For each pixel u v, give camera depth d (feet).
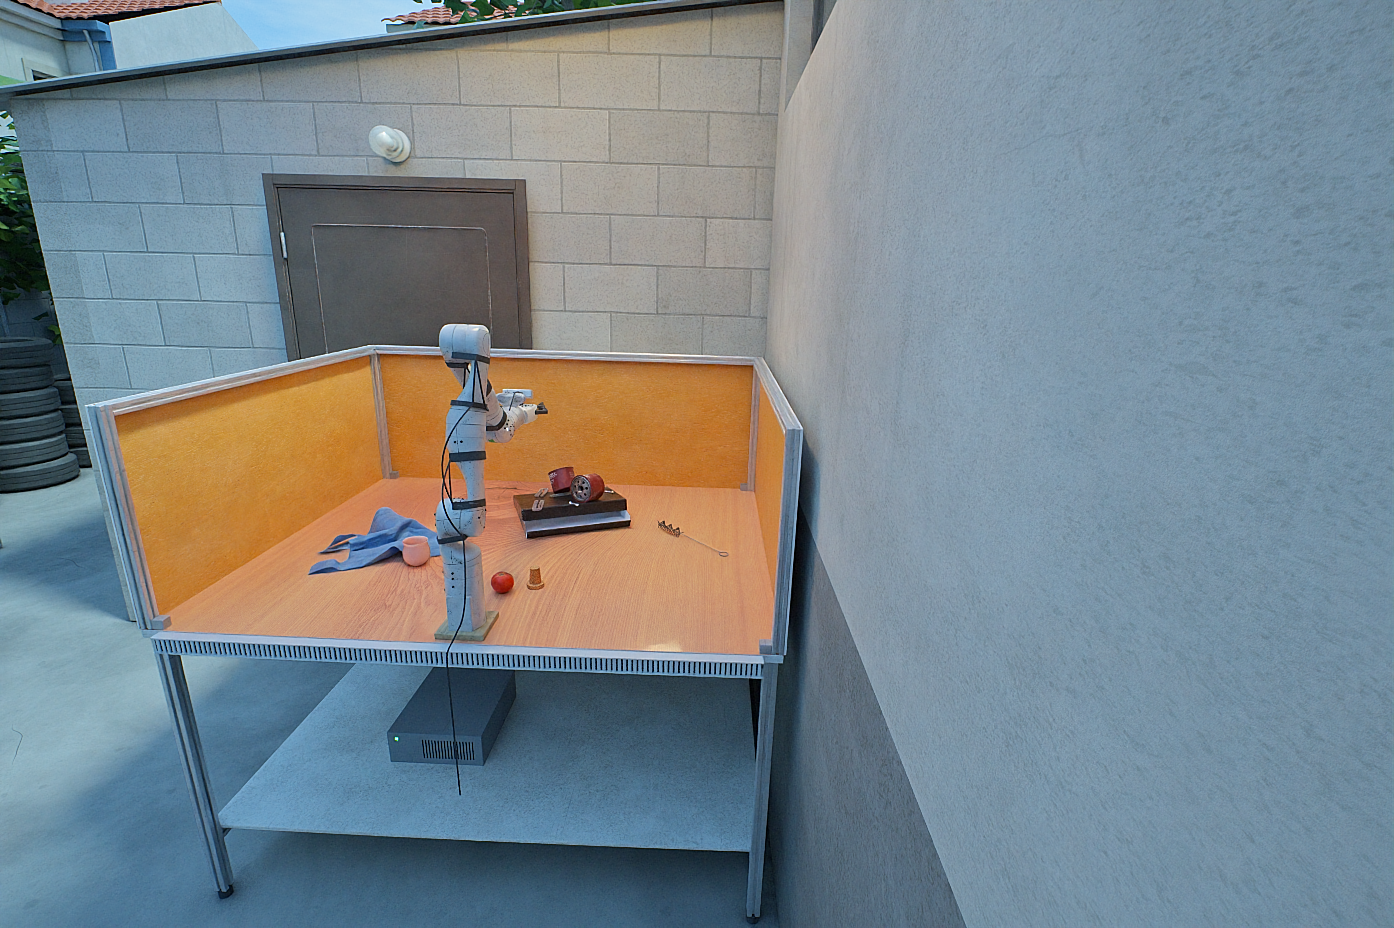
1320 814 0.846
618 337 9.241
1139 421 1.242
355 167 8.626
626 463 9.037
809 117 5.652
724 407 8.793
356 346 9.132
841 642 3.773
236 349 9.315
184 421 5.559
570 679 8.258
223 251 8.935
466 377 5.285
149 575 5.137
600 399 8.789
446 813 6.152
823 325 4.680
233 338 9.271
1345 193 0.840
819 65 5.187
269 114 8.446
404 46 8.220
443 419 8.901
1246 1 1.005
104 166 8.628
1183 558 1.115
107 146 8.558
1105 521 1.338
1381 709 0.774
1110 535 1.320
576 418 8.868
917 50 2.675
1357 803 0.798
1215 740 1.029
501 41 8.201
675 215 8.778
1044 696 1.551
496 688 7.432
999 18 1.902
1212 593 1.048
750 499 8.695
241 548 6.309
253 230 8.855
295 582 6.039
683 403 8.787
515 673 8.341
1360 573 0.807
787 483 4.740
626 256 8.931
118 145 8.555
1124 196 1.304
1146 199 1.237
